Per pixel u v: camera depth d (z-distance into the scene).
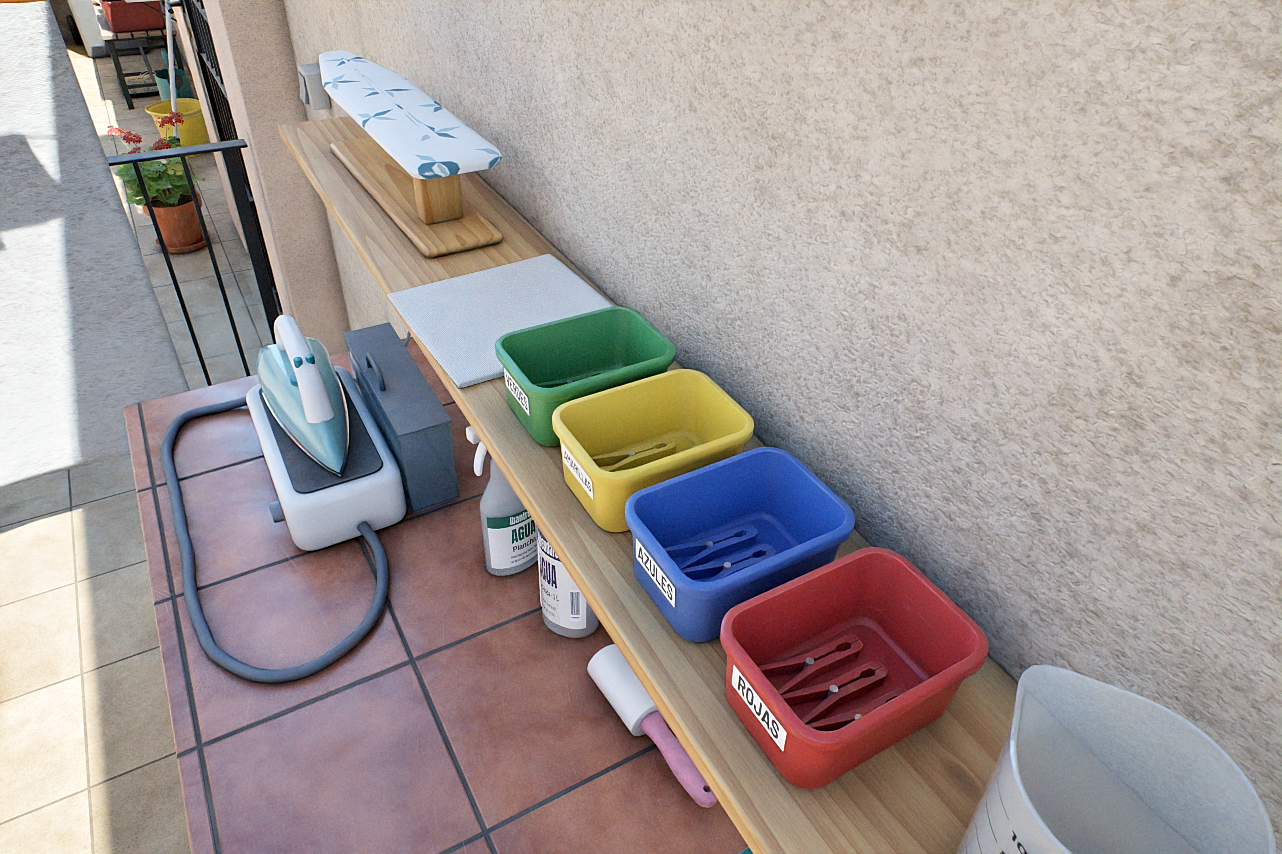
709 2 0.626
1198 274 0.377
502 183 1.116
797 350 0.652
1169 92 0.366
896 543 0.613
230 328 3.303
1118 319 0.415
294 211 2.417
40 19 1.647
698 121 0.682
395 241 1.010
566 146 0.912
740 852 0.838
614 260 0.887
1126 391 0.422
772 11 0.570
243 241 3.781
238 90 2.215
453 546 1.230
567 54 0.849
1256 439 0.375
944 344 0.519
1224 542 0.400
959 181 0.475
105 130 4.966
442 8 1.128
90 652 2.098
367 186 1.112
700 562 0.603
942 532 0.567
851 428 0.621
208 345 3.203
